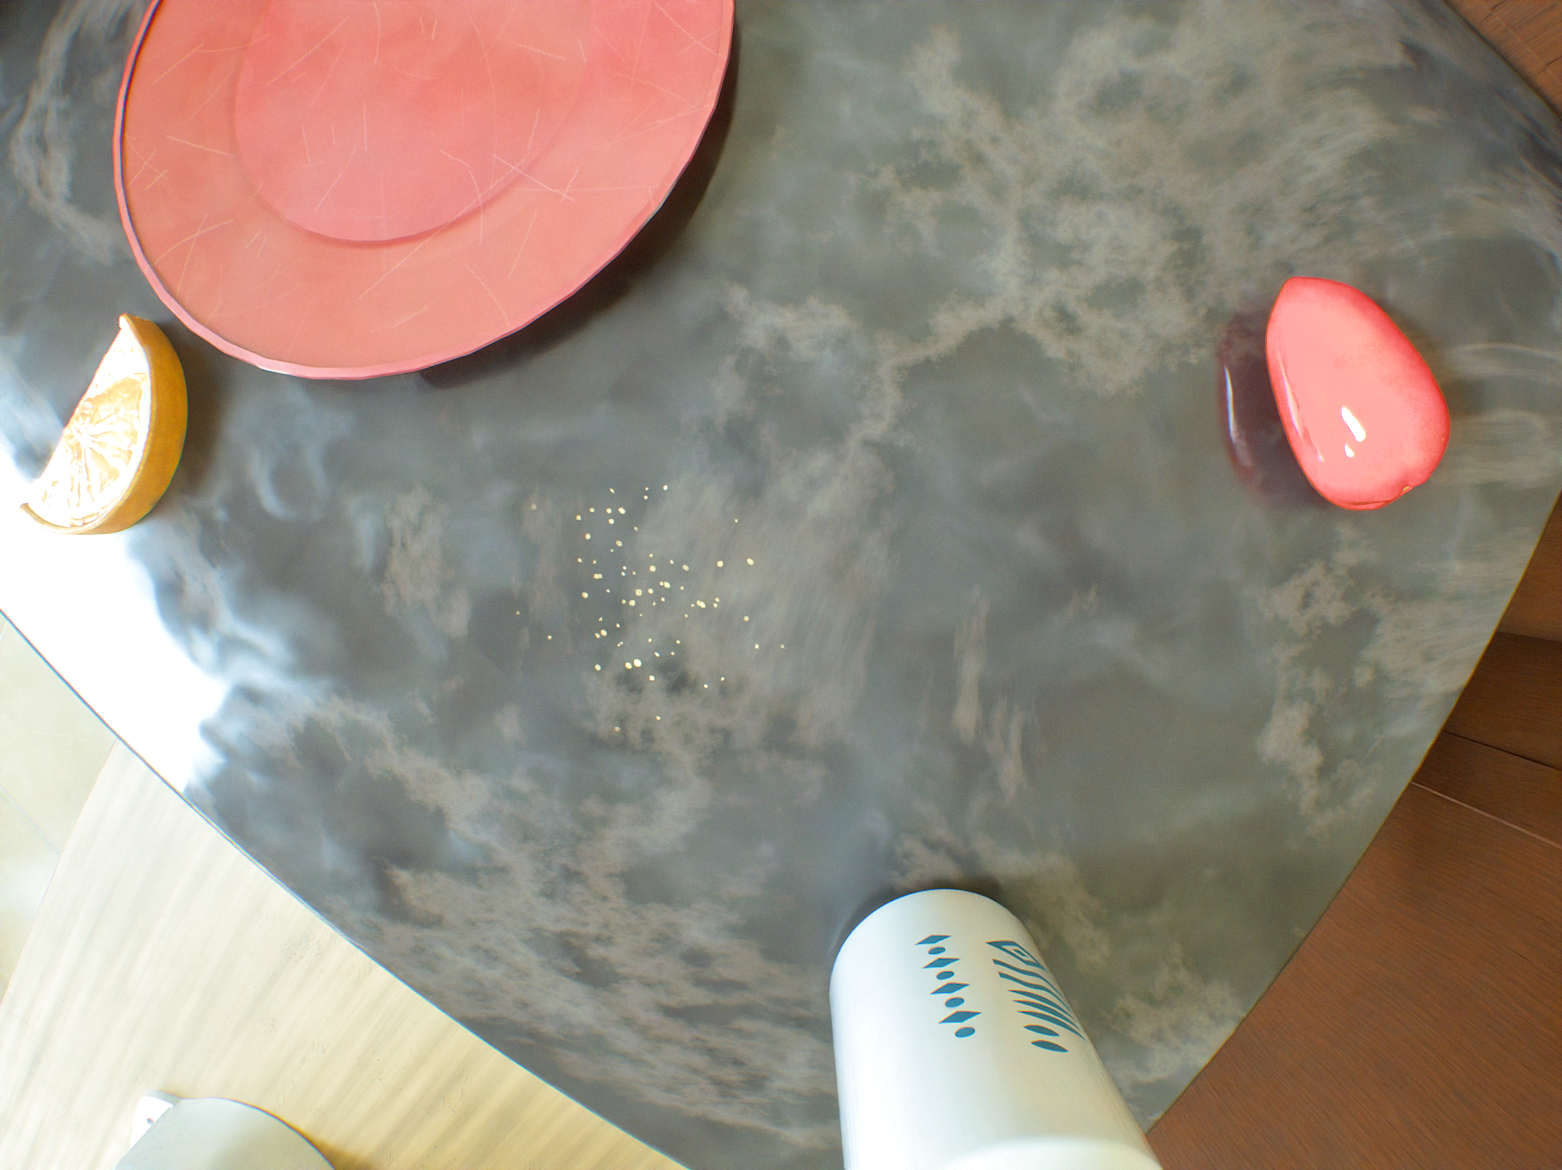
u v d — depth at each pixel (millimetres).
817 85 307
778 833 316
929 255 309
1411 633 312
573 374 311
